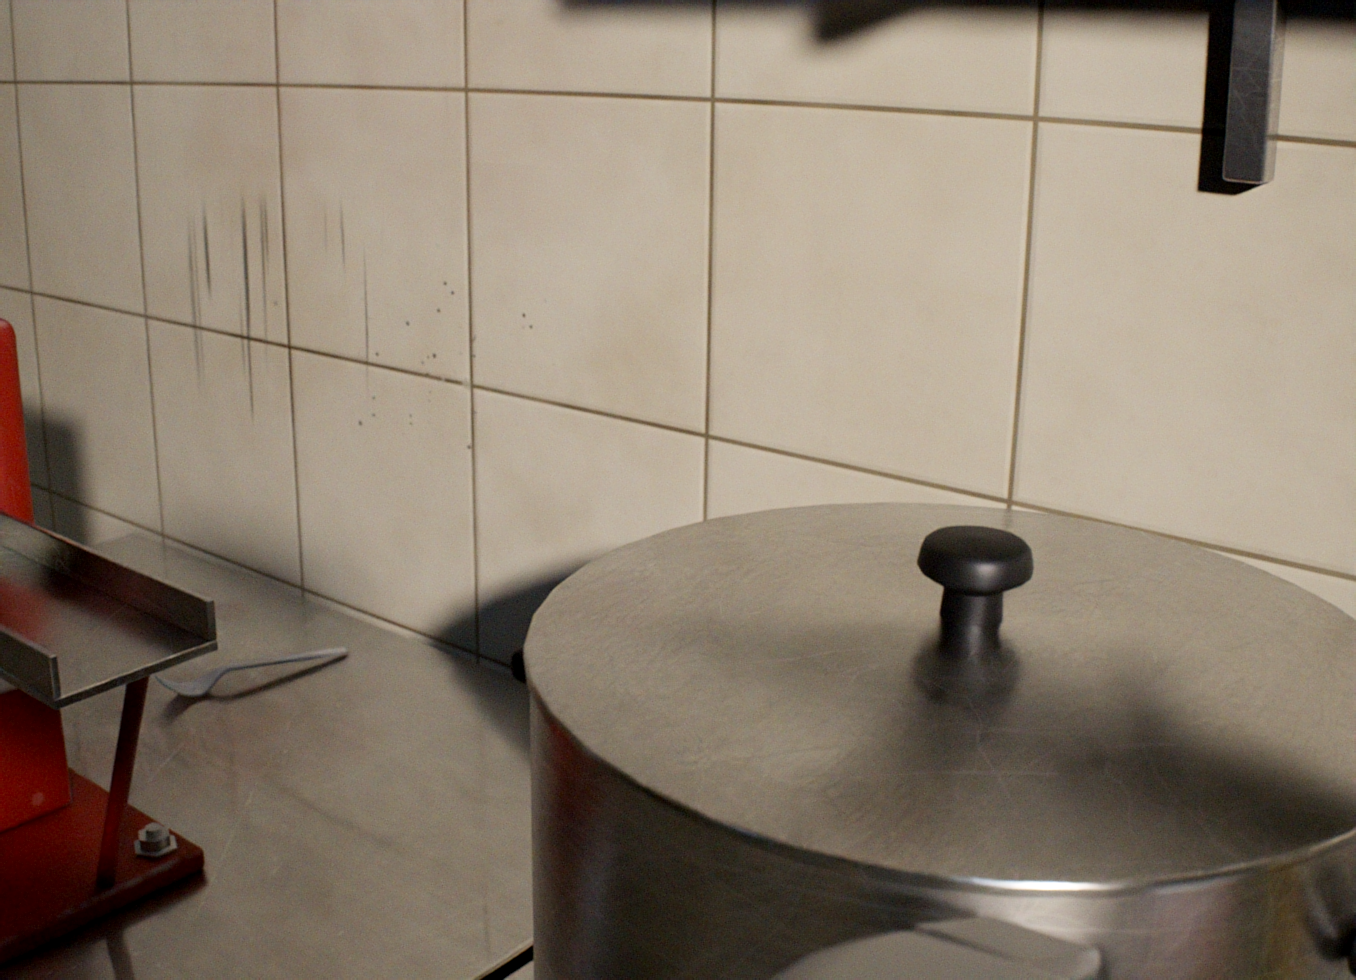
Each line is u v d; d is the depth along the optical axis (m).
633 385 0.943
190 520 1.311
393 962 0.732
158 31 1.195
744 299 0.873
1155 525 0.735
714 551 0.574
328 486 1.169
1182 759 0.405
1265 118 0.637
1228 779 0.397
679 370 0.916
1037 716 0.429
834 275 0.830
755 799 0.399
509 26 0.947
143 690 0.666
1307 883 0.375
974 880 0.362
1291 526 0.688
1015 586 0.480
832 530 0.592
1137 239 0.711
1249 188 0.669
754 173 0.850
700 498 0.927
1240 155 0.648
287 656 1.069
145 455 1.338
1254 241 0.672
